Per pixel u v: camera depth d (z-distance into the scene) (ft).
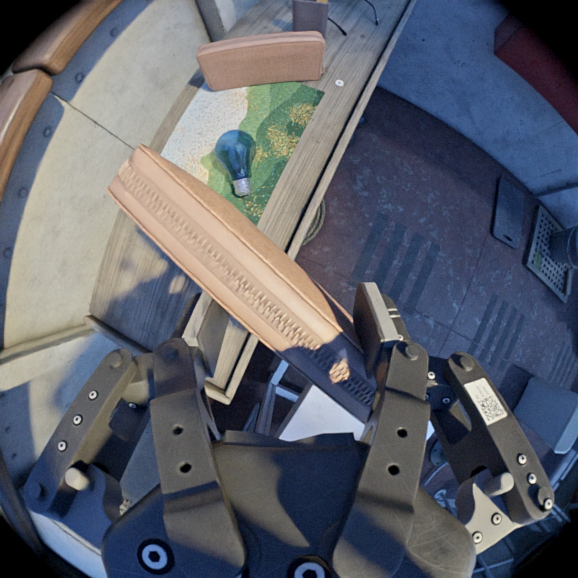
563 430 2.628
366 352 0.313
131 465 1.674
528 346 4.081
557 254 3.513
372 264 3.998
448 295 4.018
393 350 0.243
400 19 1.029
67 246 1.134
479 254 3.927
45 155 0.721
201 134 1.161
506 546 2.556
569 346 4.057
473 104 2.828
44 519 0.775
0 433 0.763
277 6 1.039
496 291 3.986
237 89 1.129
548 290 3.943
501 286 3.973
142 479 1.602
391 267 3.995
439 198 3.850
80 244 1.239
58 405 1.391
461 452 0.190
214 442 0.176
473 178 3.780
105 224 1.397
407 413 0.169
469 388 0.197
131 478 1.548
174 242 0.289
